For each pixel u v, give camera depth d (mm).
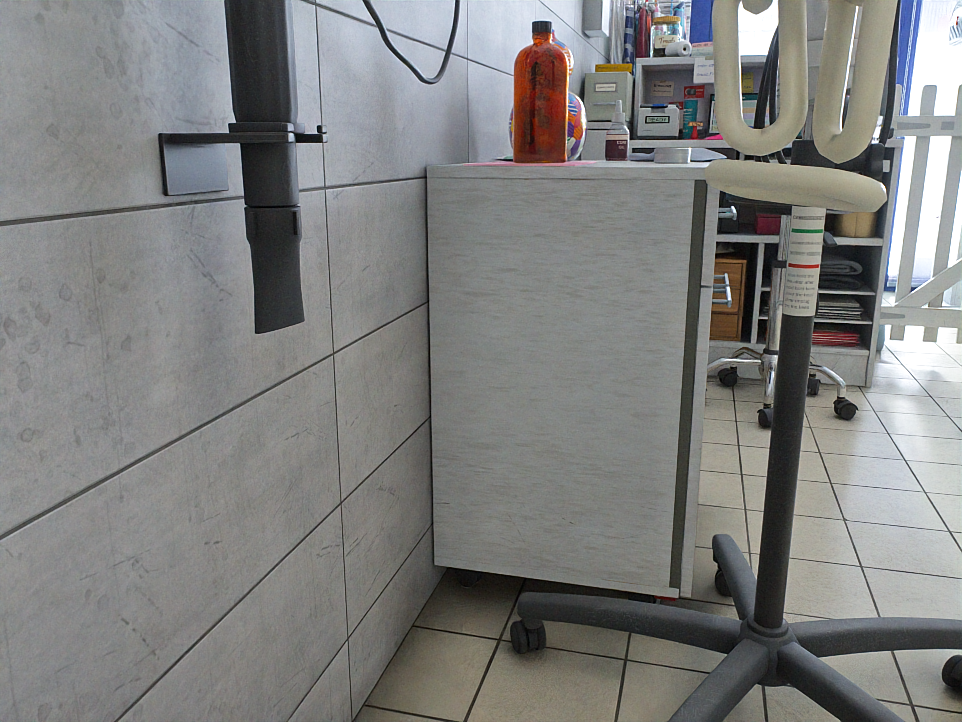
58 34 543
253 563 835
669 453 1269
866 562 1558
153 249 651
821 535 1666
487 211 1251
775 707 1156
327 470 993
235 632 810
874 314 2631
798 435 1009
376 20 921
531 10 1921
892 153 2525
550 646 1298
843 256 3058
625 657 1270
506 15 1695
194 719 750
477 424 1345
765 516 1050
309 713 988
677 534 1298
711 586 1474
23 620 546
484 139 1591
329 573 1018
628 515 1313
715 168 181
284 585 904
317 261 931
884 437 2226
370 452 1124
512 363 1302
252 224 664
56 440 564
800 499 1836
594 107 2710
